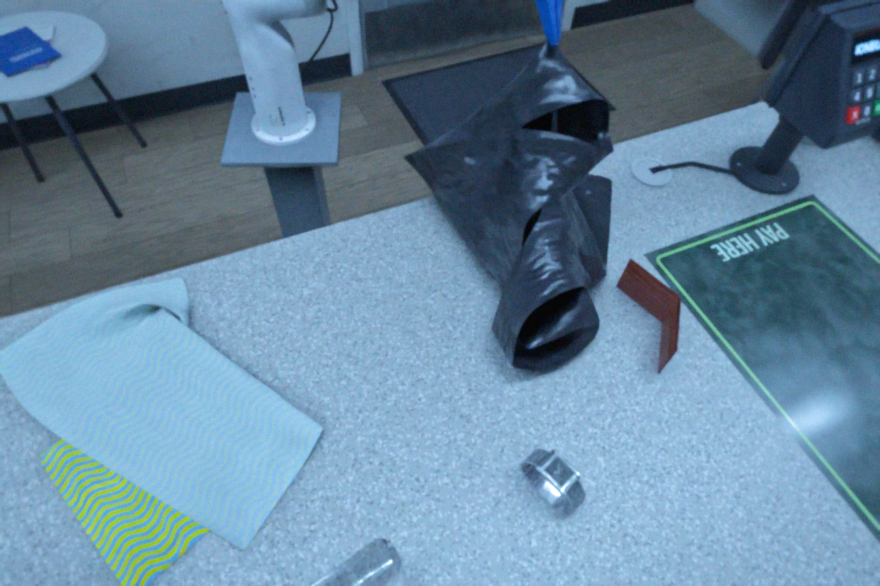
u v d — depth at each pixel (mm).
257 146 1088
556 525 528
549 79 543
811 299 697
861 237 762
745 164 825
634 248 732
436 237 727
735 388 621
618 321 665
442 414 587
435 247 718
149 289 658
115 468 537
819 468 572
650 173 815
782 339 661
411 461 557
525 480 551
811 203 796
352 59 2392
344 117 2291
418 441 569
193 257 1843
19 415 565
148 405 574
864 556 525
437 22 2441
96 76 1841
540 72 544
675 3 2924
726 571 512
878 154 867
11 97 1503
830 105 667
